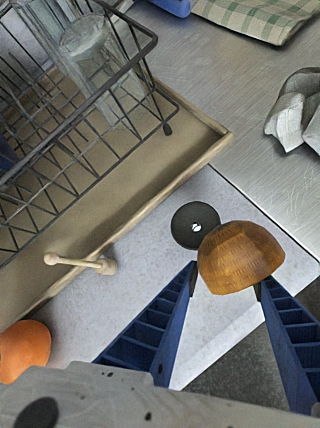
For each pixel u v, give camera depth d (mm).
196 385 998
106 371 61
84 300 294
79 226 325
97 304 286
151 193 305
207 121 301
